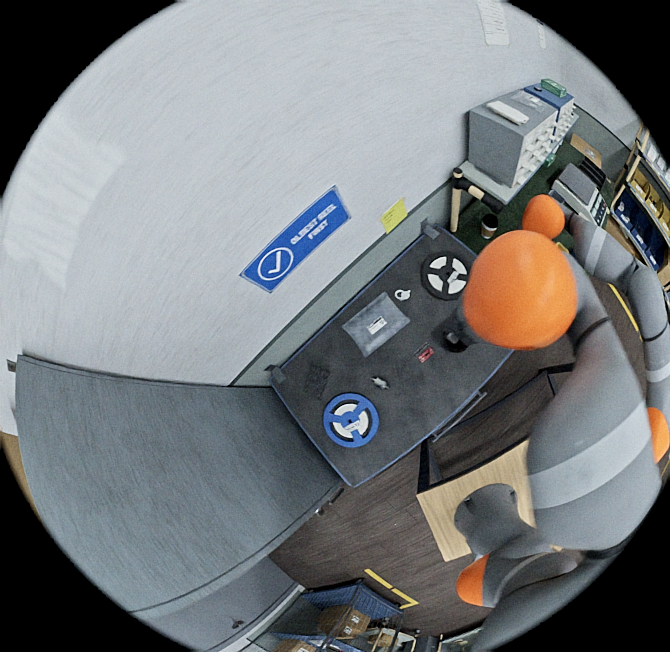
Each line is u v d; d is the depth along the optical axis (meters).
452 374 0.673
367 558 1.299
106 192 0.160
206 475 0.384
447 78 0.298
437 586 0.987
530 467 0.122
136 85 0.076
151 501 0.224
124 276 0.266
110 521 0.117
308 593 1.164
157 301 0.350
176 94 0.131
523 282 0.156
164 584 0.091
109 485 0.171
